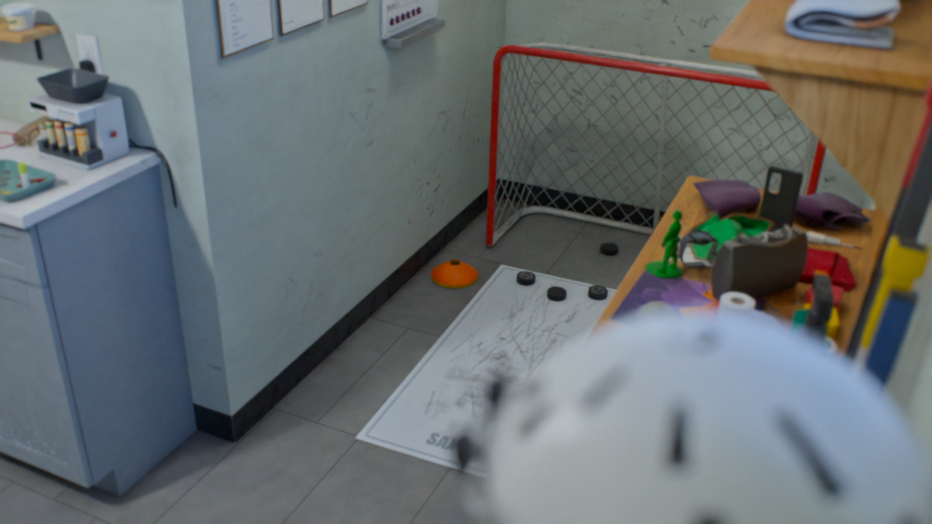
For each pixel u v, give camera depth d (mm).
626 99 3580
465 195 3921
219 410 2639
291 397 2876
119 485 2446
